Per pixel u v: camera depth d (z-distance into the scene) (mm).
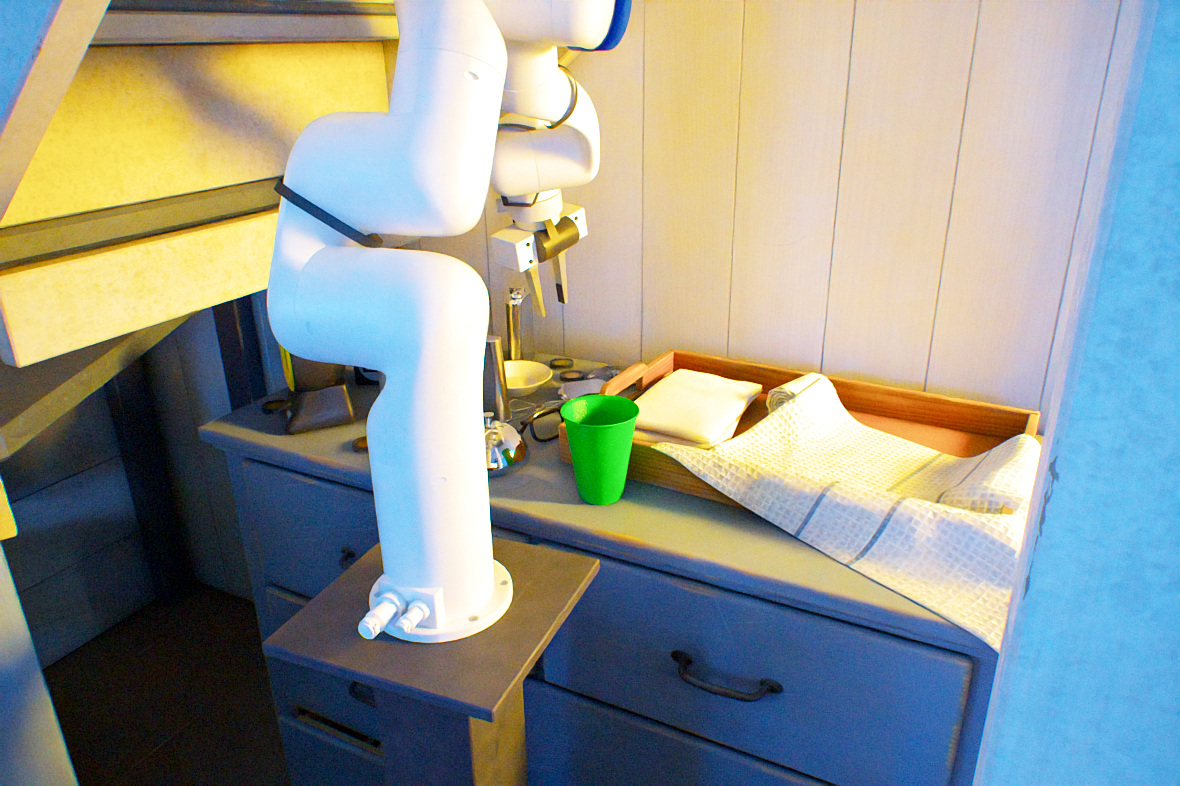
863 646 801
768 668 861
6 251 872
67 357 1156
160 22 740
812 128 1106
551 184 1066
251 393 1750
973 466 947
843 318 1173
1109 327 325
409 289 621
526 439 1104
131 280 966
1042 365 1076
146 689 1814
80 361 1140
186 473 2032
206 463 1982
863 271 1139
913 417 1107
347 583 795
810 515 869
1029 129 995
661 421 1055
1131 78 298
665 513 926
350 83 1268
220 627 2003
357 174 644
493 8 705
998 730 406
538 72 888
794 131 1118
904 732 813
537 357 1388
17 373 1102
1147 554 347
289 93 1172
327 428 1146
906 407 1107
